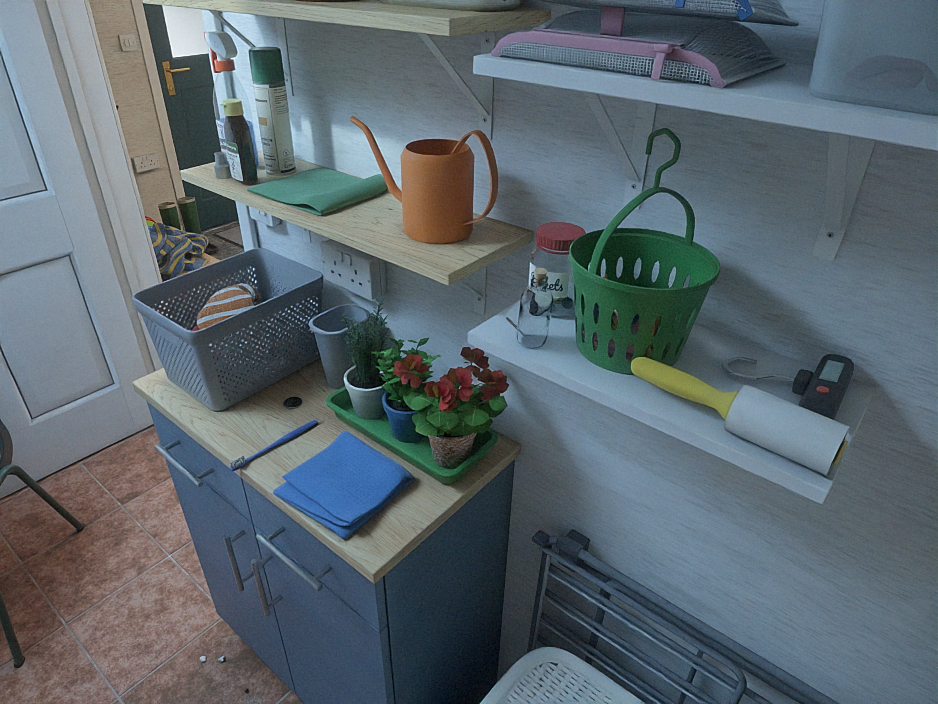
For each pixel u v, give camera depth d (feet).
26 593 6.134
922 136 1.400
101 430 7.789
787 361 2.515
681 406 2.255
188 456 4.292
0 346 6.600
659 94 1.742
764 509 2.923
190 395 4.190
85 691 5.336
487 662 4.955
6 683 5.370
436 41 3.026
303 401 4.157
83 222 6.739
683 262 2.529
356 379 3.960
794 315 2.466
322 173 3.758
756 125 2.272
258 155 3.929
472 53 2.923
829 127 1.512
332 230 3.094
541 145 2.891
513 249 3.023
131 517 7.000
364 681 3.881
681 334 2.329
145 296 4.077
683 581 3.450
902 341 2.252
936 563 2.499
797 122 1.552
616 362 2.393
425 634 3.842
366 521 3.284
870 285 2.245
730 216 2.469
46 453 7.363
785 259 2.401
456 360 3.923
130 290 7.556
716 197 2.474
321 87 3.687
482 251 2.893
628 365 2.383
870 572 2.704
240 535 4.149
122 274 7.418
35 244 6.464
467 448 3.562
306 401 4.158
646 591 3.423
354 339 3.846
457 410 3.327
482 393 3.461
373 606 3.290
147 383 4.295
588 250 2.558
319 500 3.319
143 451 7.906
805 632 3.058
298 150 4.077
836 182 1.934
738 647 3.149
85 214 6.724
